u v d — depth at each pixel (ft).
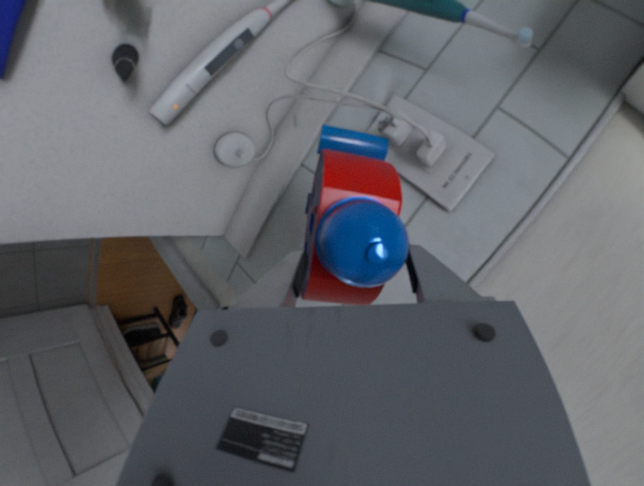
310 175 1.157
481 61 0.695
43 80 0.370
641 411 0.647
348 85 0.950
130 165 0.774
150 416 0.208
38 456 1.803
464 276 0.934
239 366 0.240
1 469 1.463
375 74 0.903
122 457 2.489
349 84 0.948
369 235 0.362
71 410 2.443
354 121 1.002
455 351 0.220
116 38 0.426
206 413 0.207
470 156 0.802
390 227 0.368
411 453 0.166
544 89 0.618
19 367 2.205
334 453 0.174
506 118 0.721
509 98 0.693
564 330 0.795
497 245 0.851
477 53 0.690
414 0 0.543
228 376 0.233
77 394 2.631
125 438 2.712
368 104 0.727
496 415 0.172
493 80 0.699
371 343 0.240
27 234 0.602
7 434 1.703
